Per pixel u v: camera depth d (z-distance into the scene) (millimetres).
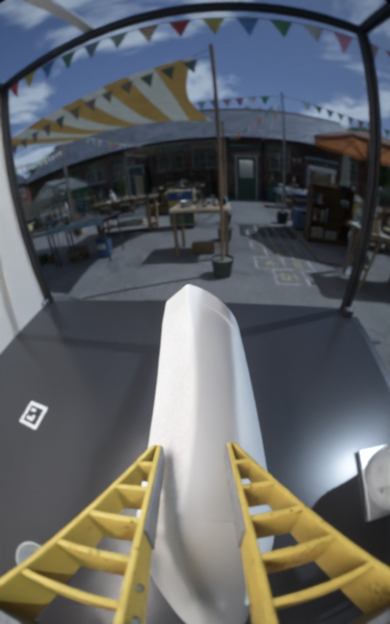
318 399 442
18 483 281
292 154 7368
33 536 194
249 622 91
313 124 7470
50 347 644
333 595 95
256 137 7014
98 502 53
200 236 3991
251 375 524
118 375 547
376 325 1667
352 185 7475
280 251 3209
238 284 2389
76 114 1527
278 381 500
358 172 6981
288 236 3909
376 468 247
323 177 7646
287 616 87
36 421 419
